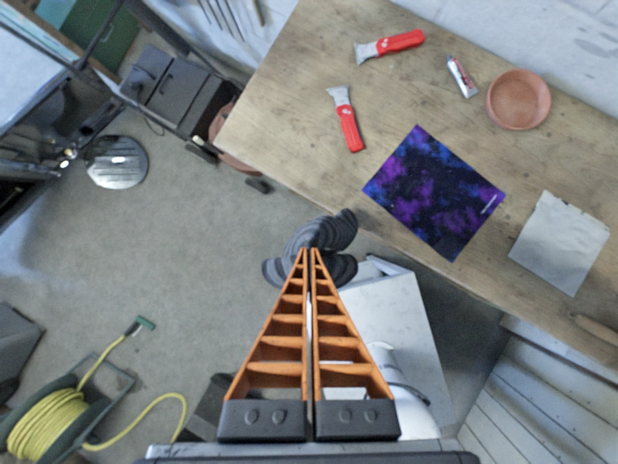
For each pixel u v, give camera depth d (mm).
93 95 1276
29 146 1152
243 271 1477
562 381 1057
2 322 1366
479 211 616
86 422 1258
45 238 1520
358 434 98
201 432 1394
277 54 652
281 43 653
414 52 642
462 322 1428
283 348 132
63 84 1008
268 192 1496
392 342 742
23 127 1053
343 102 626
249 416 99
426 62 640
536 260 605
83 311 1492
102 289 1495
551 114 624
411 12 648
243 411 101
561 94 626
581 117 622
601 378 922
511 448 1100
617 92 569
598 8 462
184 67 1291
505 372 1318
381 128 634
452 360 1419
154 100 1288
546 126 623
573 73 583
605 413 882
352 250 1465
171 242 1497
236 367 1451
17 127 968
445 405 729
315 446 100
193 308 1474
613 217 608
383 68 642
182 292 1481
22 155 1145
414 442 104
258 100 647
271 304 1463
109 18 991
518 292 605
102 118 1478
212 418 1413
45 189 1484
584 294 601
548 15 511
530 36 562
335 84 643
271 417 100
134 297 1487
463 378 1413
